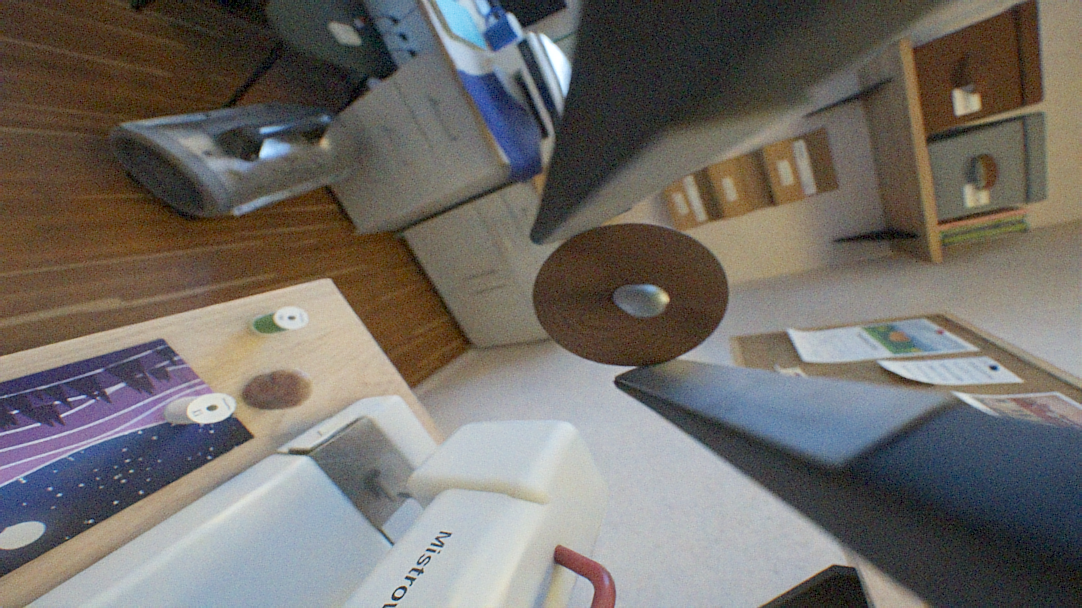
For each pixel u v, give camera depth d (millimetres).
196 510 274
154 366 296
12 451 231
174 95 1006
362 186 1228
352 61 1005
